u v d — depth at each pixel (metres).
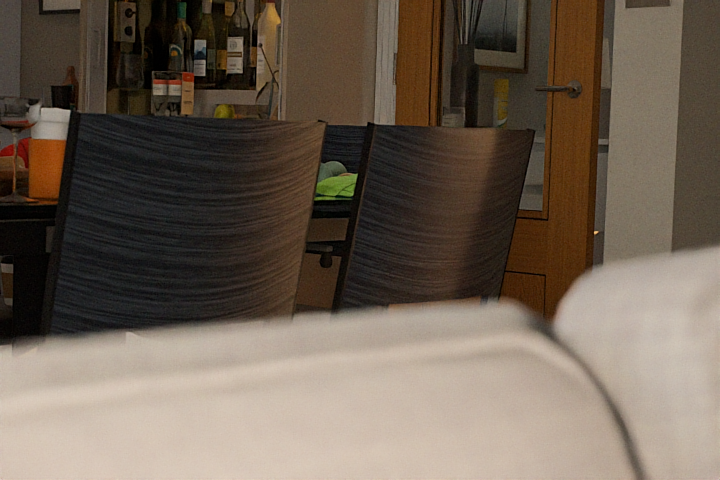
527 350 0.494
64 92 6.220
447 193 2.614
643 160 2.574
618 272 0.579
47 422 0.348
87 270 2.091
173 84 4.944
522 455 0.431
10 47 7.110
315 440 0.384
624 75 2.594
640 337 0.543
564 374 0.497
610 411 0.515
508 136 2.710
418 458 0.402
